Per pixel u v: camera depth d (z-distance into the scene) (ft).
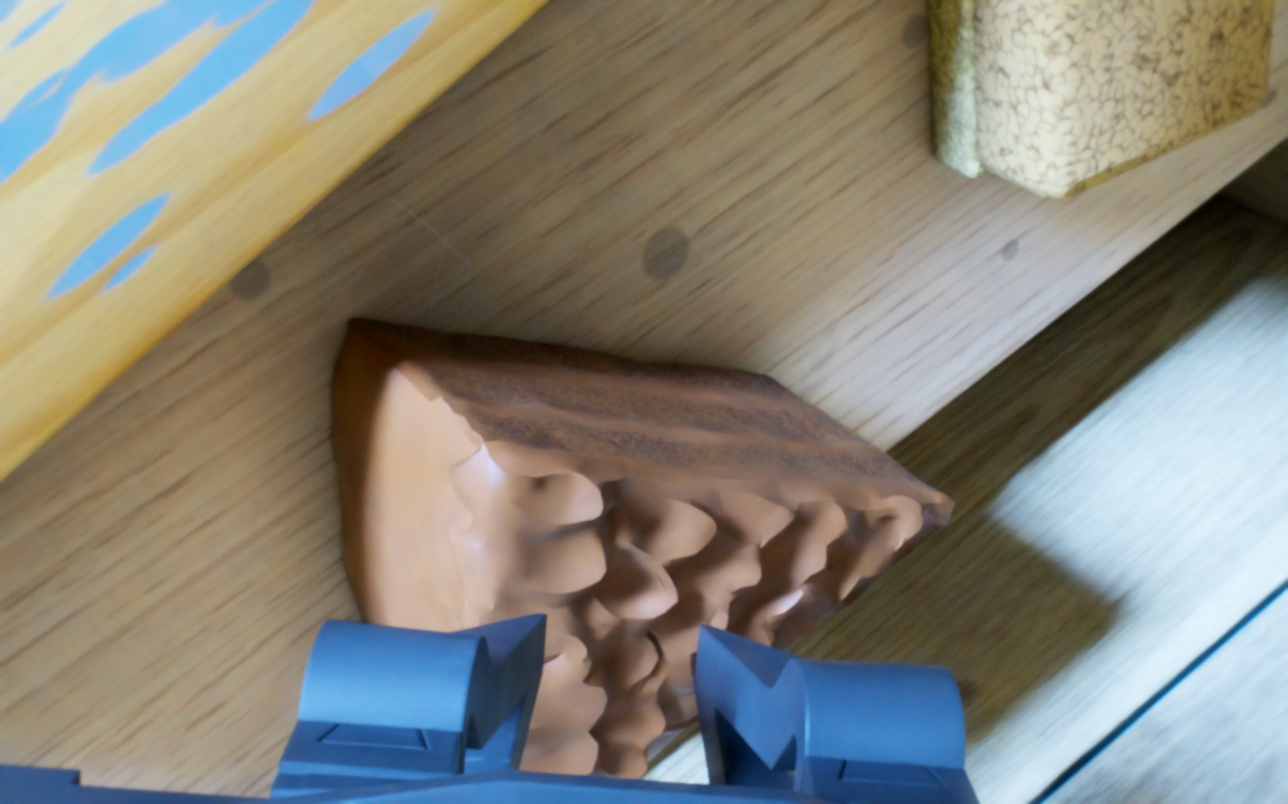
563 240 1.140
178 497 1.067
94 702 1.096
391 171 1.051
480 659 0.711
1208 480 1.500
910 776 0.680
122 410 1.022
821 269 1.274
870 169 1.258
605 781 0.559
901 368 1.364
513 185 1.102
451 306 1.115
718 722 0.873
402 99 0.916
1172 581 1.439
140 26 0.825
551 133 1.100
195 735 1.149
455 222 1.090
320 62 0.883
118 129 0.842
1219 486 1.491
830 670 0.707
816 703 0.694
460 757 0.686
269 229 0.906
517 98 1.077
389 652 0.693
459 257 1.103
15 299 0.850
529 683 0.884
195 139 0.864
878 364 1.348
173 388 1.034
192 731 1.146
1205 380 1.581
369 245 1.064
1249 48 1.231
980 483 1.584
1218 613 1.402
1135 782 1.321
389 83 0.908
